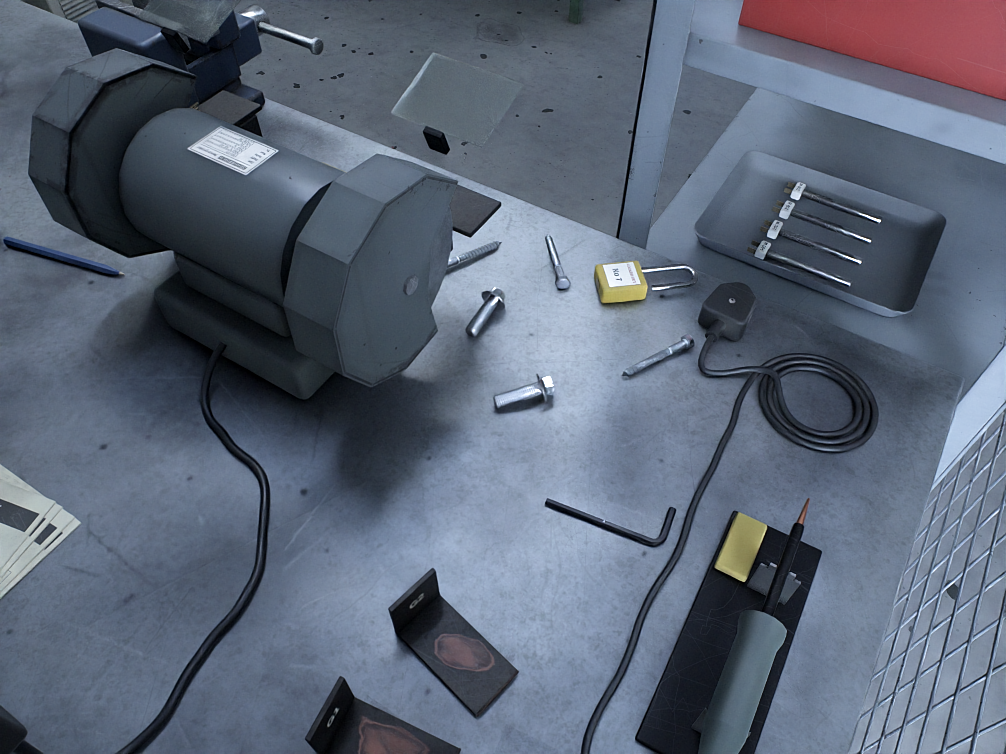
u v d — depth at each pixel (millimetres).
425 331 620
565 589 548
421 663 515
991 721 1339
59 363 676
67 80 587
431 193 535
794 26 631
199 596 543
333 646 522
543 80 2620
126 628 529
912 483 604
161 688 504
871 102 605
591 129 2442
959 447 786
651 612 538
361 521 581
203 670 511
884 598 545
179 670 511
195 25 627
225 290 625
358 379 558
